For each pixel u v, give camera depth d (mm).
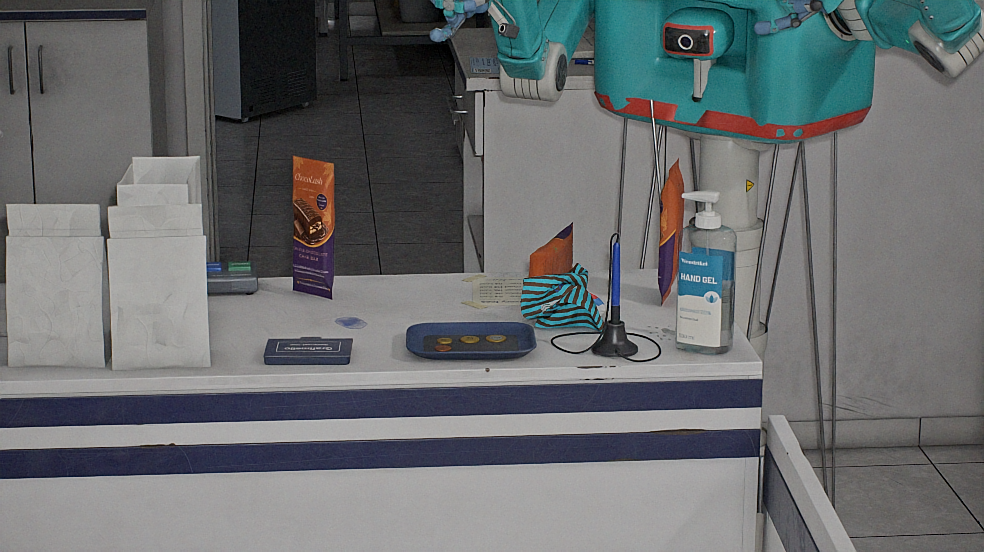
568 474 2771
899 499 4722
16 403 2674
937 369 5002
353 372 2707
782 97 3240
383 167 7800
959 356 4997
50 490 2716
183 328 2710
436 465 2746
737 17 3421
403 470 2749
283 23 8630
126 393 2689
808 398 4994
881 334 4965
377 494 2755
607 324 2775
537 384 2731
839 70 3288
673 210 2946
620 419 2752
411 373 2713
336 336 2851
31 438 2691
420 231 6929
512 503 2775
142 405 2689
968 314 4970
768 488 2775
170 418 2697
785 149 4822
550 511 2783
